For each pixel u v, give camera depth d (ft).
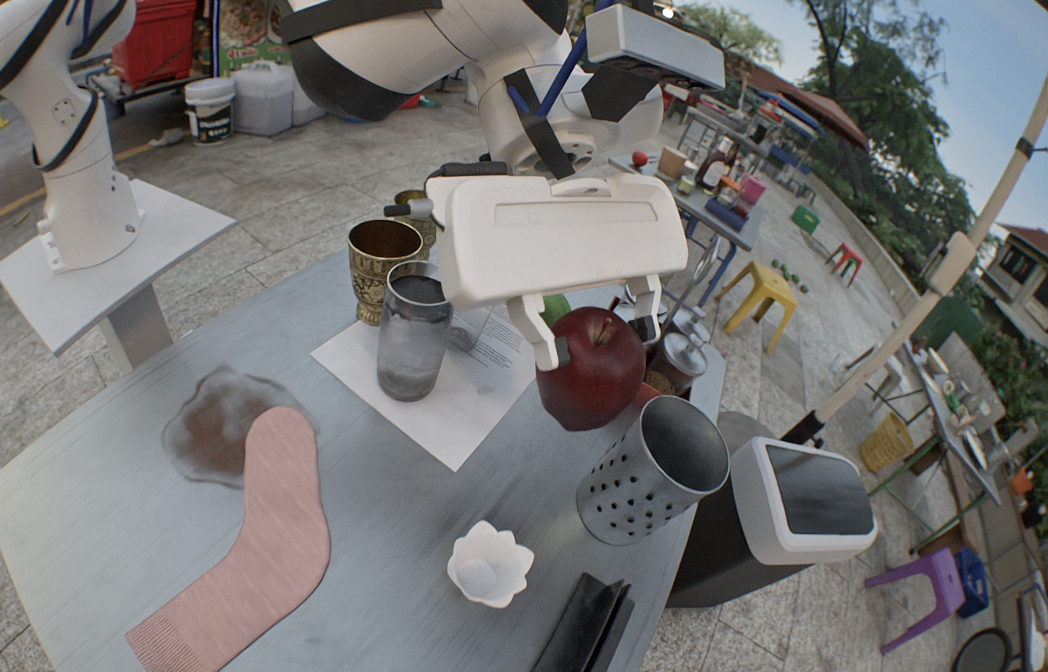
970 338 6.291
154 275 1.472
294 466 1.153
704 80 0.538
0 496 0.736
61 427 0.976
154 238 1.616
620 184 0.847
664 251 0.911
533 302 0.787
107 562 0.787
